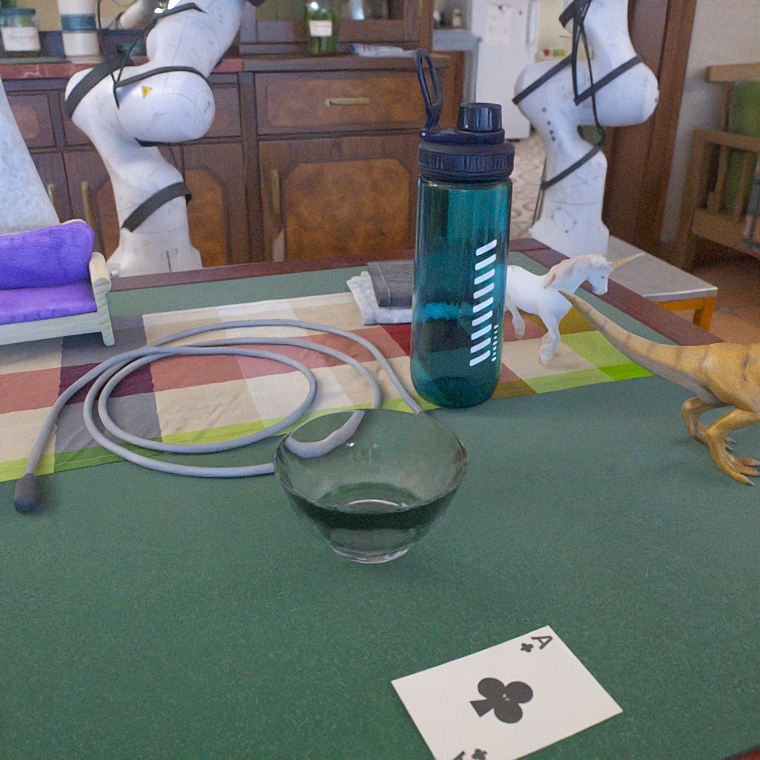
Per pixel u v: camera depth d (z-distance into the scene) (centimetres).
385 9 241.1
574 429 56.2
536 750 31.6
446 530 45.2
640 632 37.8
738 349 49.2
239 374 64.0
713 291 140.7
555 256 95.6
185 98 108.6
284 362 65.7
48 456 52.1
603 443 54.4
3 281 68.7
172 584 40.7
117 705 33.5
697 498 48.3
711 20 288.6
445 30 455.5
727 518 46.4
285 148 206.0
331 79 202.2
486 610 39.2
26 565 41.9
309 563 42.4
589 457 52.7
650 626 38.2
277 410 58.4
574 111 133.7
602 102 131.1
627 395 61.3
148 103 109.1
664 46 285.9
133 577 41.2
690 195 307.7
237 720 32.9
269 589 40.5
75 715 33.0
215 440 54.3
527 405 59.6
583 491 49.0
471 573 41.8
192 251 128.1
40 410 58.0
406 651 36.6
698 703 33.8
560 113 134.2
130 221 119.2
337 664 35.9
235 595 40.0
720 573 41.8
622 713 33.3
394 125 213.3
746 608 39.3
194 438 54.5
